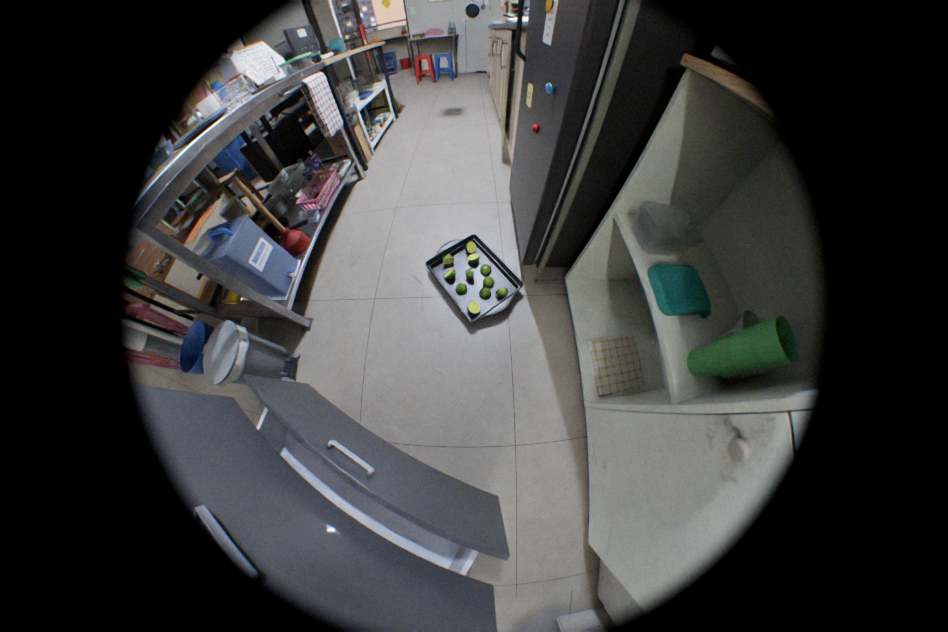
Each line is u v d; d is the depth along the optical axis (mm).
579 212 595
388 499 316
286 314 718
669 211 457
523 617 354
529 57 450
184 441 159
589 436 594
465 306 886
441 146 1453
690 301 358
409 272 967
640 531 272
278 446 510
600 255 680
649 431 341
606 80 244
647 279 404
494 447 670
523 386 758
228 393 704
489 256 965
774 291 260
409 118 1777
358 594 134
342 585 137
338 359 801
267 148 911
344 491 479
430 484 450
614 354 691
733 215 353
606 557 338
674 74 201
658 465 292
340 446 383
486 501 463
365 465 367
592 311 783
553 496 583
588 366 697
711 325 353
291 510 214
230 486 169
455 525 315
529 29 387
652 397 456
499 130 1572
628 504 340
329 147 1630
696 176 337
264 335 841
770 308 272
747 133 197
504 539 310
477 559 486
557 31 255
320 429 431
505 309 885
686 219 472
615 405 481
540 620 341
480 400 741
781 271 239
